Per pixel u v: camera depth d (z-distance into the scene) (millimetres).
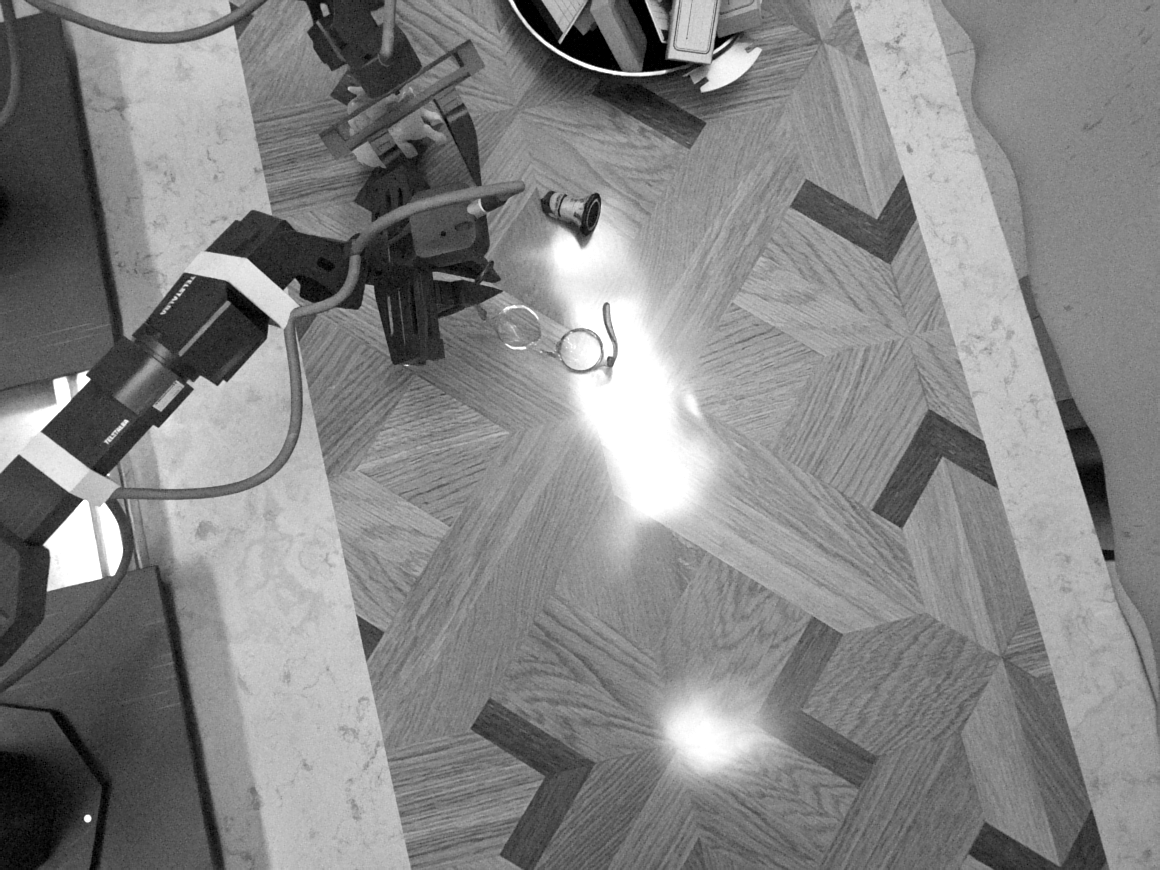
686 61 745
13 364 737
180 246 798
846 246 801
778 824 739
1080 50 664
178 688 706
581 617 759
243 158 808
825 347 789
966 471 776
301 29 823
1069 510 774
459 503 770
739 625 759
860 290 796
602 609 760
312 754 745
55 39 772
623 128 813
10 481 457
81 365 737
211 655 754
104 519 727
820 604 762
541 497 771
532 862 734
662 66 807
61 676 706
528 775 743
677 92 818
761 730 748
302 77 817
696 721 749
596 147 811
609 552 766
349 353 786
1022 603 763
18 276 746
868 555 767
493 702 750
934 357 789
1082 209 710
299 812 739
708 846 737
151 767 698
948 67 824
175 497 496
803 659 756
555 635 757
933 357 789
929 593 763
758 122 815
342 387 782
